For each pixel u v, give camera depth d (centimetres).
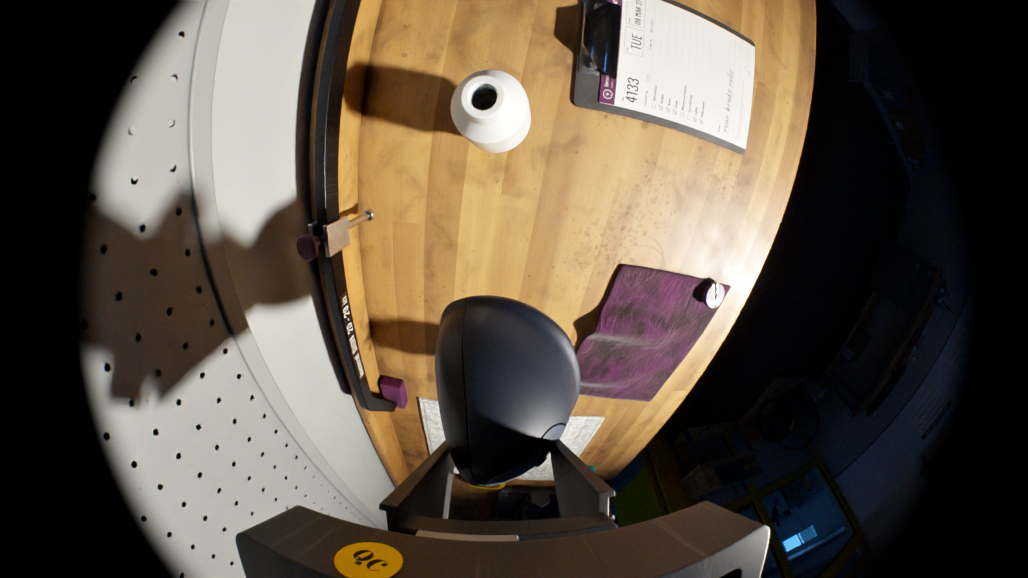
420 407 44.6
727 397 197.2
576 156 25.6
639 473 200.1
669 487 163.6
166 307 5.8
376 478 41.6
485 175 26.4
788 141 22.5
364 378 28.2
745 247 30.7
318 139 14.4
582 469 7.4
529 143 24.9
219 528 5.8
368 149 24.0
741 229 29.4
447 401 9.6
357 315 31.1
